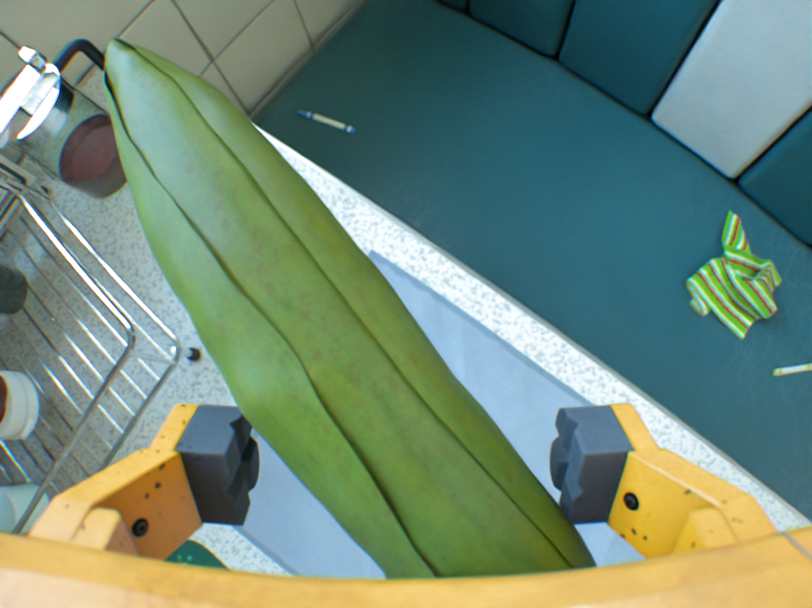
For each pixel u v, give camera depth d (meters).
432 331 0.362
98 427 0.364
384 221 0.379
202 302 0.085
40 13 0.373
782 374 0.616
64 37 0.409
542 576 0.053
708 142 0.625
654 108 0.666
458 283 0.368
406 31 0.737
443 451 0.082
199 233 0.084
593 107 0.698
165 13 0.501
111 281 0.385
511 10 0.659
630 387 0.349
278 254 0.083
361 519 0.083
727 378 0.622
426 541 0.080
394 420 0.081
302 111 0.714
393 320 0.087
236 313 0.083
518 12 0.654
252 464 0.100
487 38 0.727
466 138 0.699
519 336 0.359
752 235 0.653
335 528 0.342
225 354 0.086
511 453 0.091
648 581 0.050
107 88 0.100
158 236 0.088
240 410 0.090
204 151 0.085
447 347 0.360
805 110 0.472
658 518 0.080
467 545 0.079
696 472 0.078
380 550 0.083
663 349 0.634
